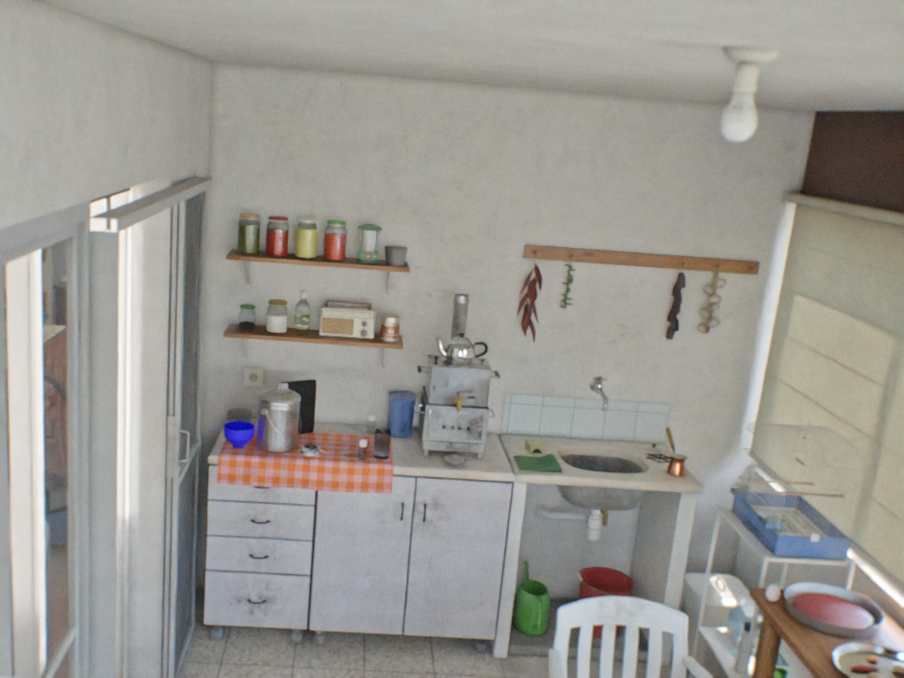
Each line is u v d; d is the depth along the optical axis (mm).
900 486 3325
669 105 4184
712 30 1433
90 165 2340
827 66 1898
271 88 4102
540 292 4368
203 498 4552
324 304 4263
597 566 4720
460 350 4063
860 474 3584
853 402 3669
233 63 4071
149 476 3618
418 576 4126
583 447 4439
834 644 3127
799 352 4133
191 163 3728
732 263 4353
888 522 3380
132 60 2687
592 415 4518
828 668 2980
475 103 4150
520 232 4297
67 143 2146
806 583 3453
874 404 3524
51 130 2030
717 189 4283
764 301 4420
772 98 3375
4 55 1741
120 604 3708
